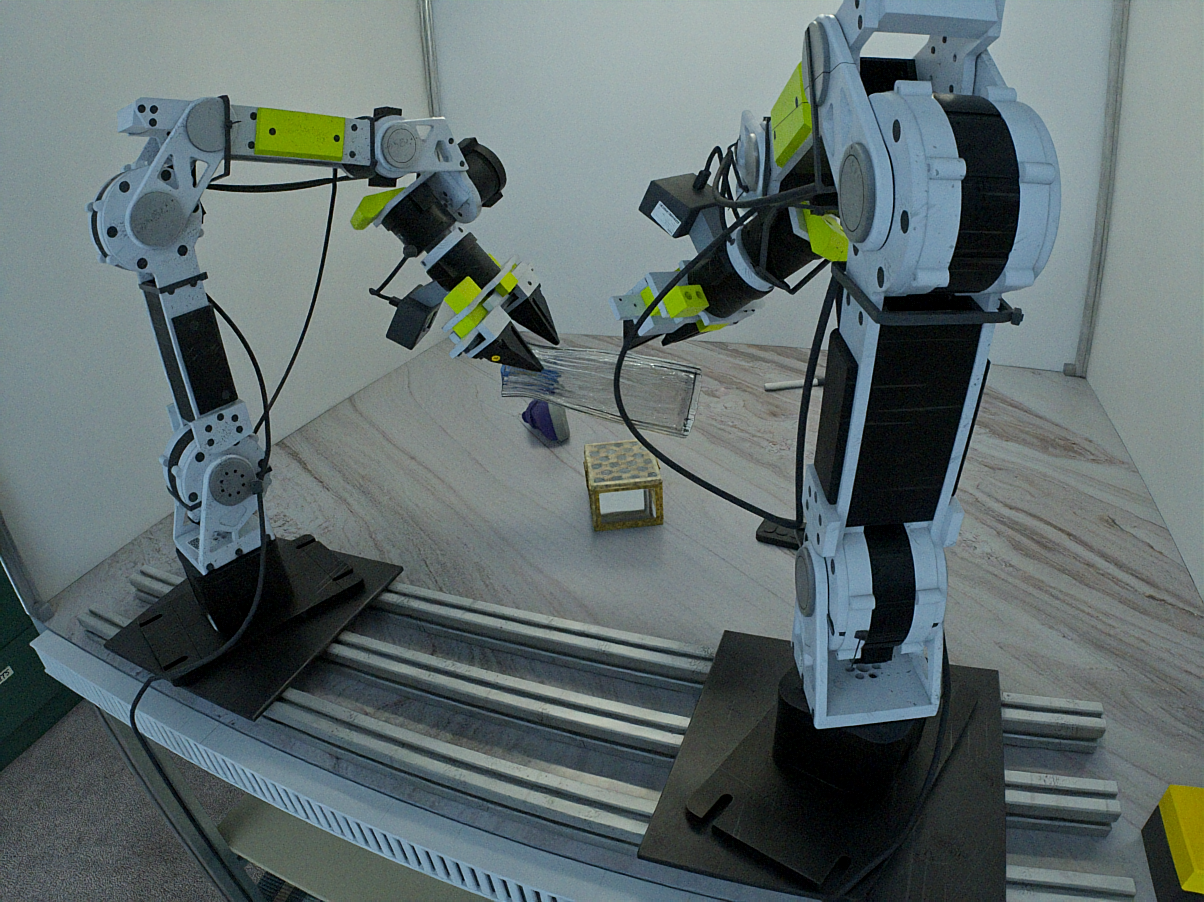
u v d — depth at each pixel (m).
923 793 0.405
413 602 0.673
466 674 0.582
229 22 0.868
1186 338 0.700
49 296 0.704
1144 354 0.841
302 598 0.658
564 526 0.834
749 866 0.401
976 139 0.238
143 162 0.468
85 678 0.621
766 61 1.118
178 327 0.518
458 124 1.367
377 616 0.695
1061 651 0.576
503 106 1.318
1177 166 0.718
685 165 1.251
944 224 0.245
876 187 0.259
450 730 0.565
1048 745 0.481
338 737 0.522
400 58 1.243
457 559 0.787
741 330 1.354
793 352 1.305
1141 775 0.442
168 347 0.543
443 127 0.656
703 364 1.276
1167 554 0.674
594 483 0.795
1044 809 0.411
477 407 1.170
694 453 0.974
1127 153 0.901
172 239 0.493
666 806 0.448
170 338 0.529
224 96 0.489
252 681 0.570
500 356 0.716
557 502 0.884
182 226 0.497
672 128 1.229
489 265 0.719
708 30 1.127
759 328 1.339
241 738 0.560
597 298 1.432
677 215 0.597
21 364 0.681
